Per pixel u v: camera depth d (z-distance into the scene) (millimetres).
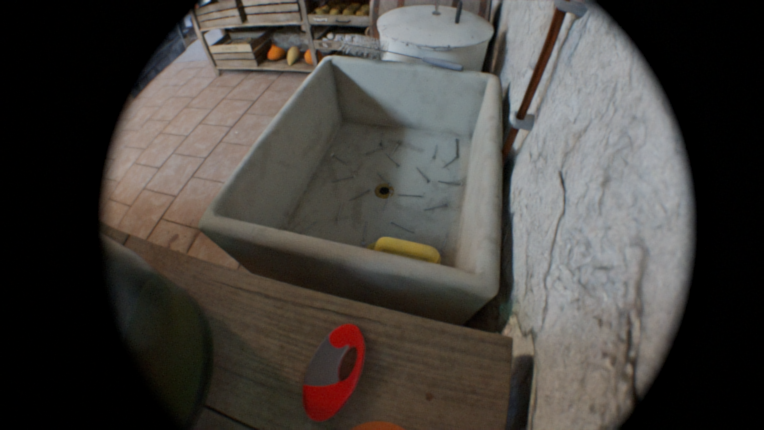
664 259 128
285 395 240
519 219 401
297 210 661
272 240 388
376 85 726
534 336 269
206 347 232
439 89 693
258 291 295
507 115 614
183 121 1859
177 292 227
